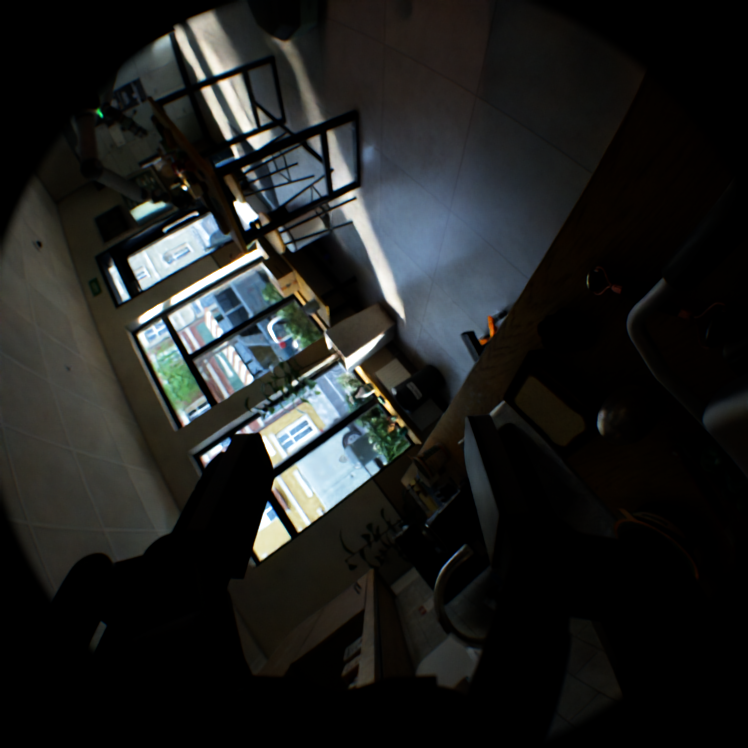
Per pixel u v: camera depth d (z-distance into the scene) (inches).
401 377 137.77
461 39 45.99
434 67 53.16
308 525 123.66
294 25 61.57
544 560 2.47
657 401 14.89
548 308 18.15
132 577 2.79
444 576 28.94
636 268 12.88
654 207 10.98
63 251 155.66
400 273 106.92
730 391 8.07
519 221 59.53
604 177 11.84
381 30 55.93
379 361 143.74
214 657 2.19
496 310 79.33
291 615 107.08
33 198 141.06
